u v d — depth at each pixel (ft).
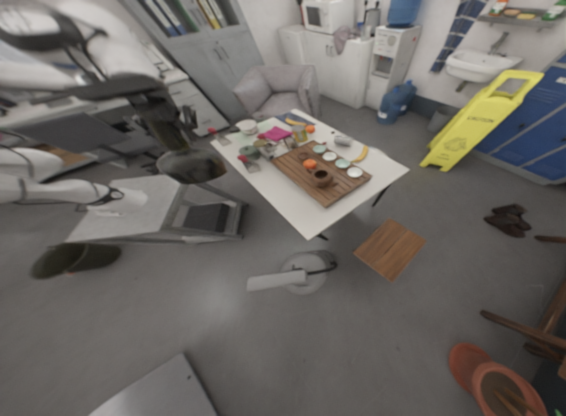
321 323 3.271
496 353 2.935
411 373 2.837
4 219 4.979
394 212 4.601
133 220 2.437
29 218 4.964
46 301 3.682
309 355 3.015
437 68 5.298
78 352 3.165
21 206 5.236
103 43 0.968
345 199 2.306
